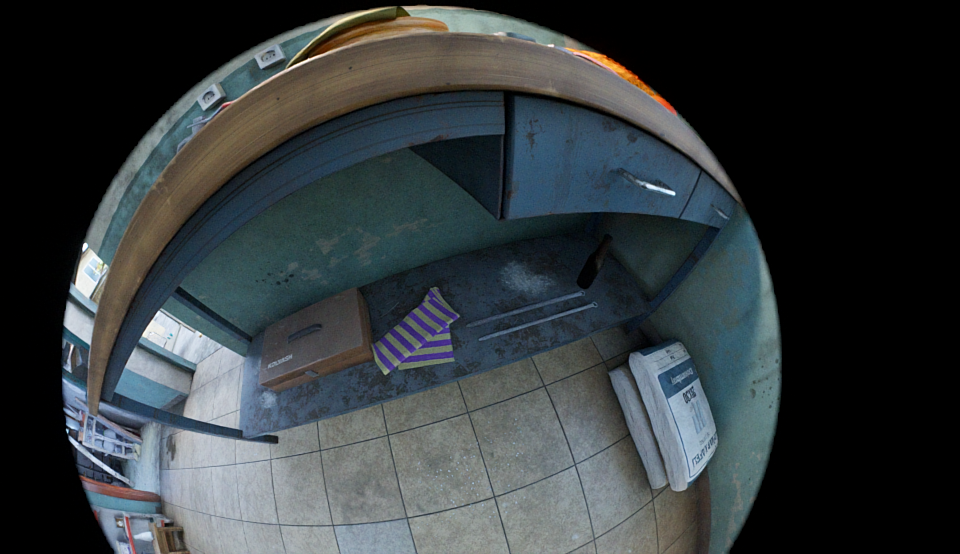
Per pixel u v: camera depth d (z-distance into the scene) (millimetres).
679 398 383
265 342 689
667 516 386
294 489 765
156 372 894
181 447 1006
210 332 796
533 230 801
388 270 865
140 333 131
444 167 249
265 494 772
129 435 1015
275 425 660
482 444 717
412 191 572
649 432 484
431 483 696
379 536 642
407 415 813
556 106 68
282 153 84
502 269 736
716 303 279
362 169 466
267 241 565
